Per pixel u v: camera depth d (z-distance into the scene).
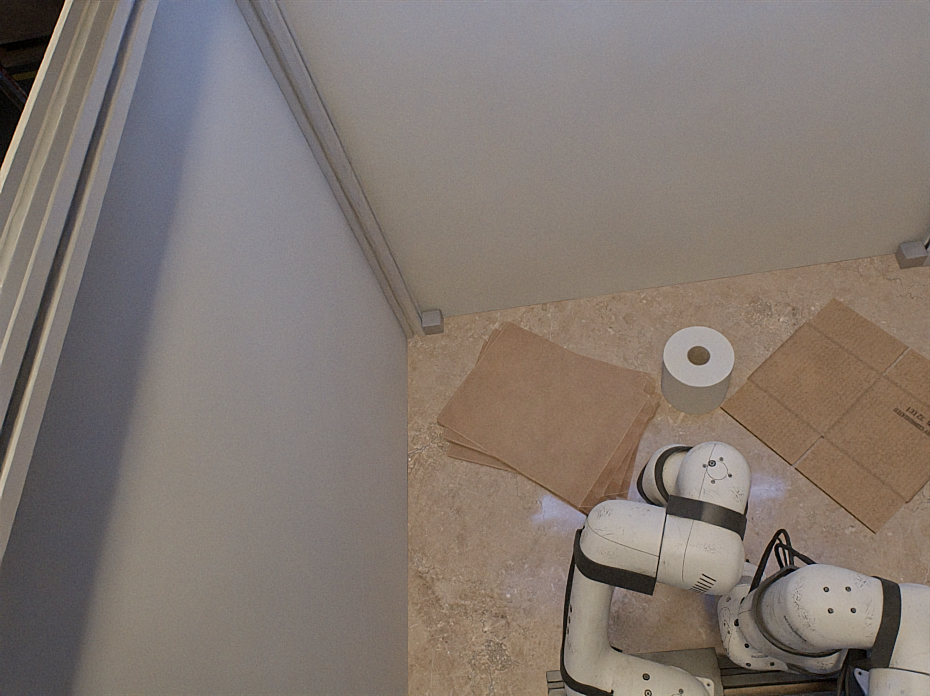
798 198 1.266
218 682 0.620
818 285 1.416
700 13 0.944
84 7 0.535
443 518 1.314
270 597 0.738
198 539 0.618
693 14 0.945
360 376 1.151
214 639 0.622
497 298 1.481
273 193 0.890
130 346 0.559
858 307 1.378
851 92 1.070
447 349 1.490
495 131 1.098
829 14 0.956
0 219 0.433
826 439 1.256
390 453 1.268
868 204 1.290
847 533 1.183
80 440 0.489
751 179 1.218
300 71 0.940
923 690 0.653
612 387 1.367
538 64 0.998
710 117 1.097
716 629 1.146
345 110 1.048
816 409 1.285
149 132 0.627
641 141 1.131
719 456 0.802
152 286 0.600
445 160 1.143
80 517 0.479
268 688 0.707
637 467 1.298
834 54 1.011
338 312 1.083
